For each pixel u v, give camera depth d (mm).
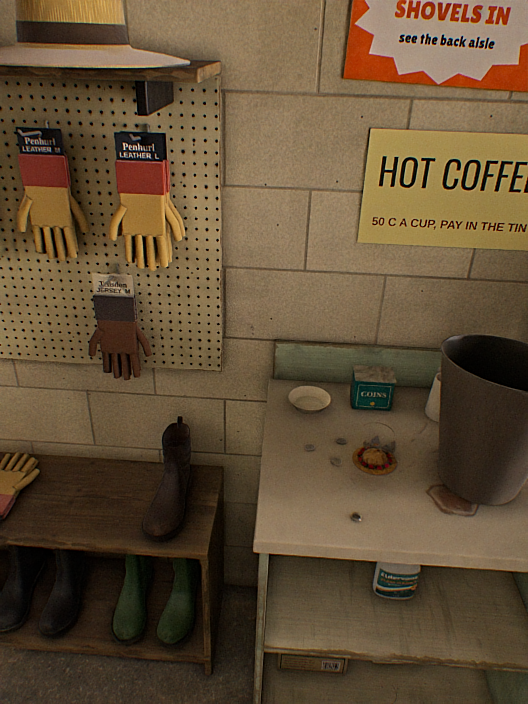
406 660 1280
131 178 1190
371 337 1482
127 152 1176
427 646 1304
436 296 1412
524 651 1300
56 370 1601
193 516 1551
